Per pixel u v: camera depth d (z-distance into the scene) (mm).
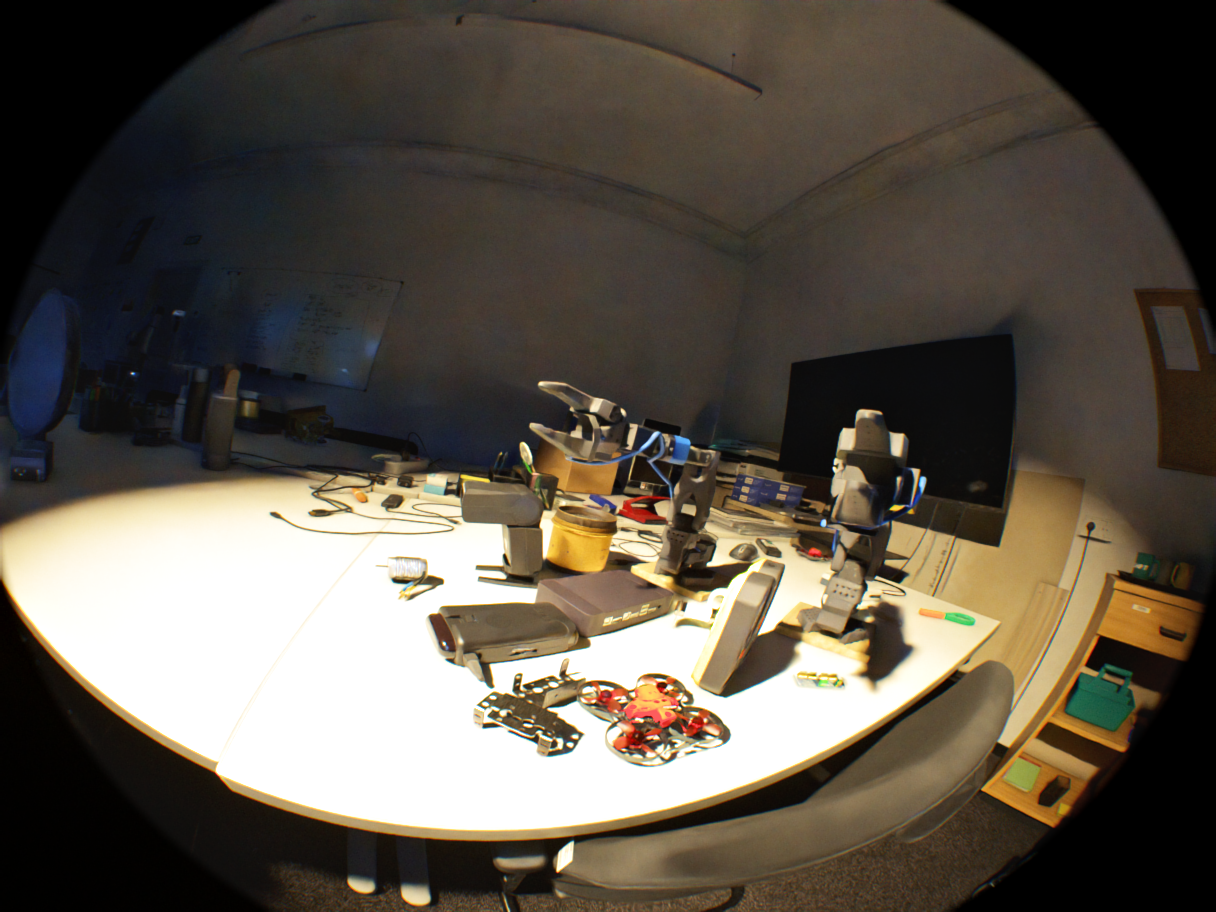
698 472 2220
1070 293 548
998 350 741
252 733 94
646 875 62
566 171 2378
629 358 2912
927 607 574
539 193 2496
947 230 1133
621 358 2892
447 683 231
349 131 1541
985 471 802
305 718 133
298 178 1745
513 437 2719
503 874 141
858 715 233
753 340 2891
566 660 280
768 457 1977
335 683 180
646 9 569
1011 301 872
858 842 52
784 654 372
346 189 1963
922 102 635
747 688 293
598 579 474
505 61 1053
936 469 993
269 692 136
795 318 2411
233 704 108
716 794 149
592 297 2761
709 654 275
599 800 140
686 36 767
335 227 2023
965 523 1066
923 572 1184
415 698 200
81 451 202
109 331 1114
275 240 1843
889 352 1213
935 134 825
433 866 253
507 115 1656
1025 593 699
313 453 955
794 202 2192
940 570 1109
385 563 419
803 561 924
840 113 1071
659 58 780
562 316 2713
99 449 265
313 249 2000
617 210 2703
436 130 1770
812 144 1467
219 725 83
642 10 581
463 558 517
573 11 607
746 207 2479
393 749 142
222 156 1110
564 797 139
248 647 170
